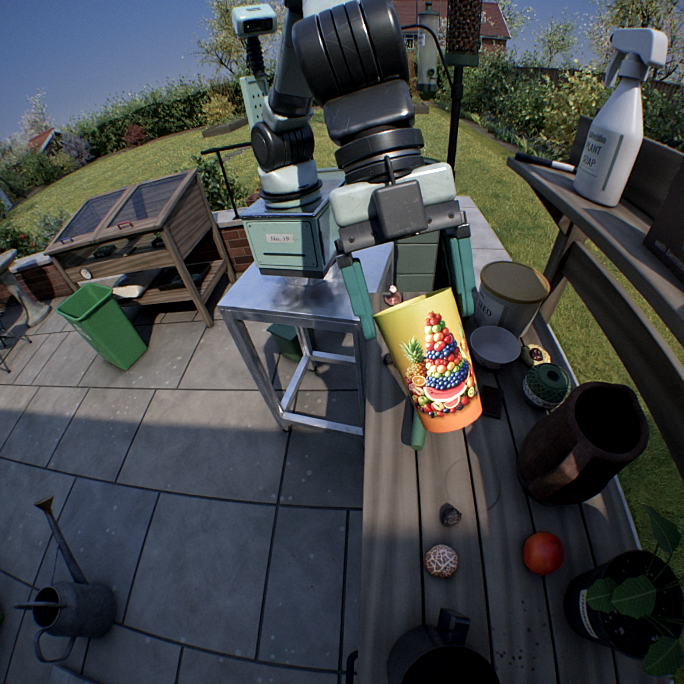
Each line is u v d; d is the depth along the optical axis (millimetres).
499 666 277
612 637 218
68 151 12441
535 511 397
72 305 1582
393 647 294
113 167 9374
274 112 502
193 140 10068
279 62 389
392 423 515
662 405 336
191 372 1729
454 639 220
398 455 477
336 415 1479
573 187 361
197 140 9807
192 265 2037
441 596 341
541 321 651
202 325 2004
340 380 1615
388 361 588
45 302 2574
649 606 179
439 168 198
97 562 1030
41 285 2466
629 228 285
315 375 1649
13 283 2041
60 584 773
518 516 397
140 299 1907
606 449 355
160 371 1753
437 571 347
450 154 784
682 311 189
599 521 371
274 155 577
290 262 766
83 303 1649
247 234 730
